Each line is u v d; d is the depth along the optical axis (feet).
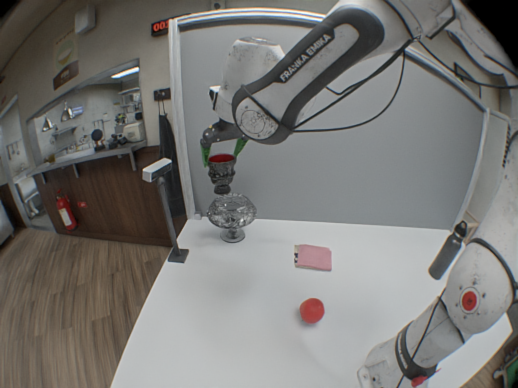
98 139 3.640
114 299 4.114
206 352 1.211
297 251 2.082
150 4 1.948
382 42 0.341
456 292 0.337
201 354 1.195
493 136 1.580
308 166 2.141
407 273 1.673
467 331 0.255
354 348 1.140
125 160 4.303
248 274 1.846
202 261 1.993
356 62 0.450
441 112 1.314
